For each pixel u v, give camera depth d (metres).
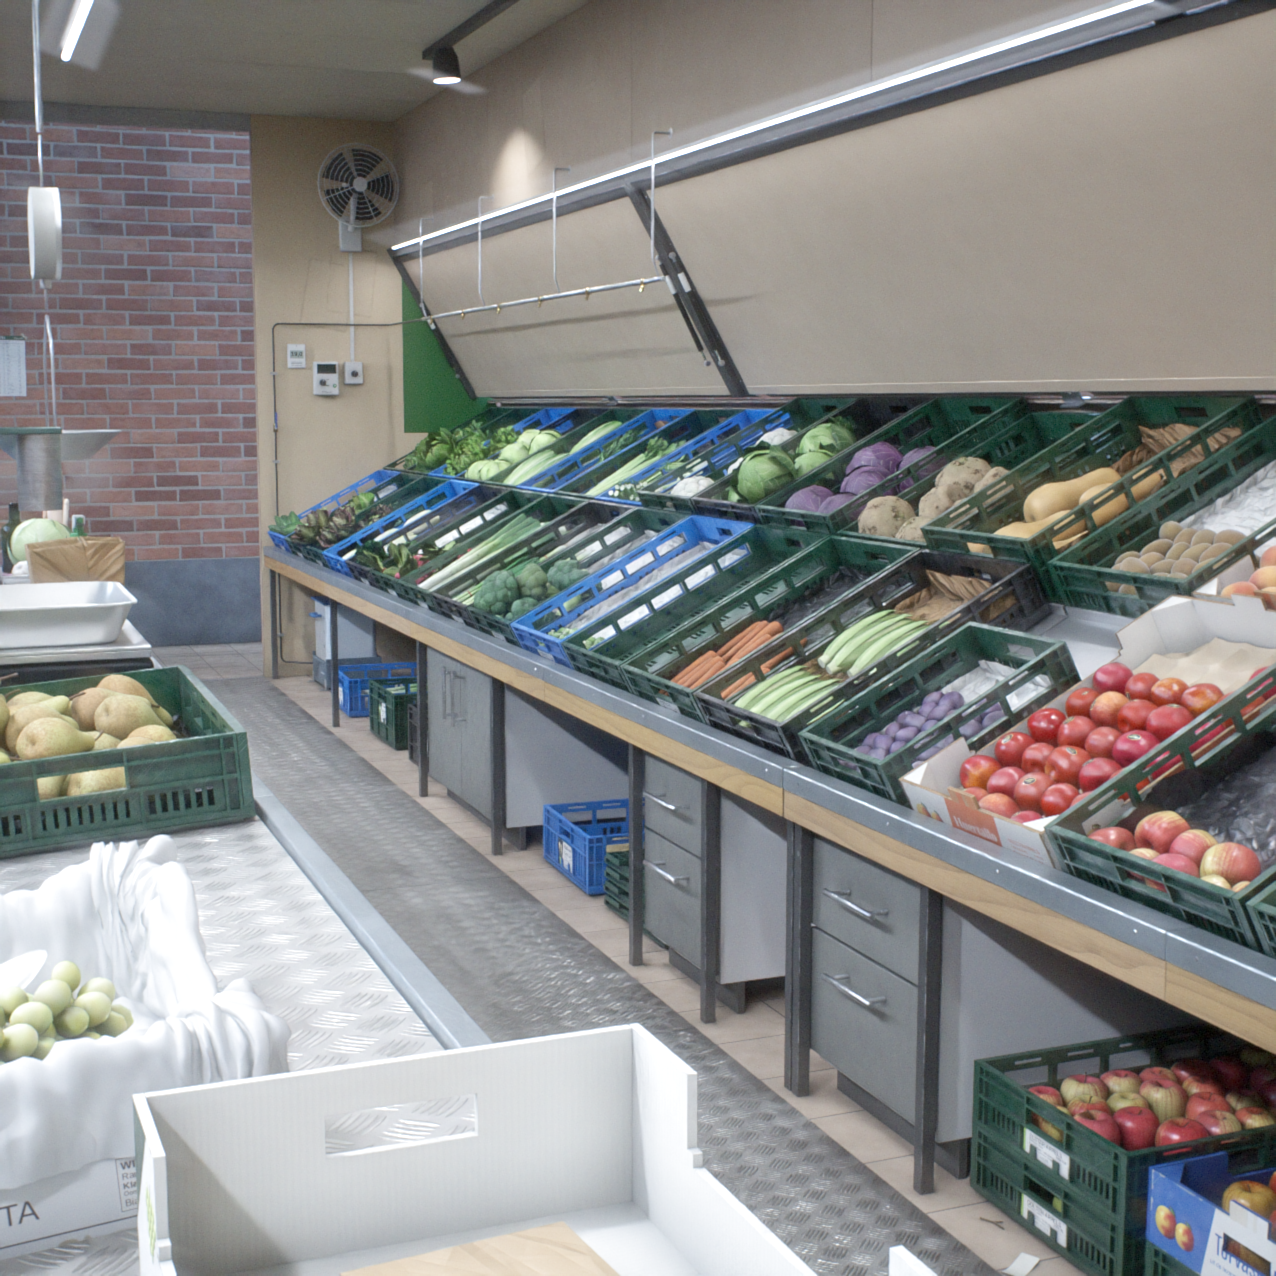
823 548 4.086
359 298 8.147
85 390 8.930
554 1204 1.055
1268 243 3.189
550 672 4.348
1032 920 2.461
